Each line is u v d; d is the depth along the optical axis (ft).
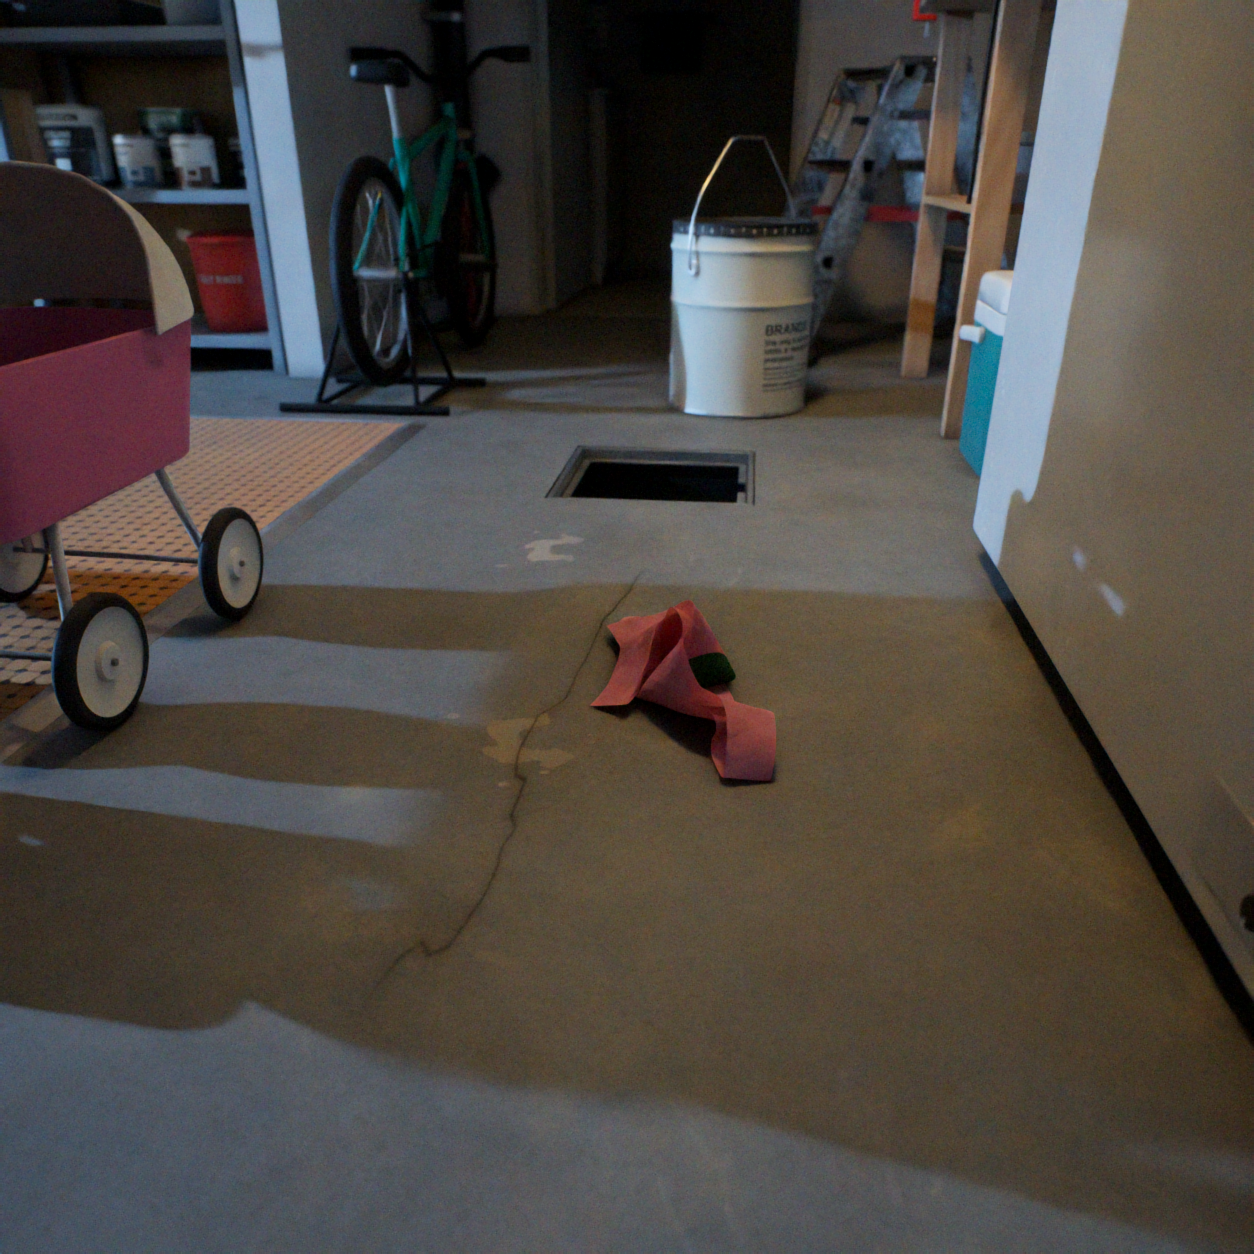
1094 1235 1.779
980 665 3.802
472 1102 2.032
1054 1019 2.228
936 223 8.335
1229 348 2.334
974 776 3.113
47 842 2.811
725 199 16.669
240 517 4.110
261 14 7.712
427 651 3.913
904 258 11.818
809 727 3.384
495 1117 2.000
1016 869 2.702
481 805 2.973
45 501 3.164
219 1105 2.025
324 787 3.059
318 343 8.781
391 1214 1.815
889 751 3.245
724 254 6.996
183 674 3.737
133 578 4.551
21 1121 1.992
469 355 9.974
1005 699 3.560
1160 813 2.572
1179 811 2.466
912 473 6.162
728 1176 1.883
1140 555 2.786
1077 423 3.370
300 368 8.899
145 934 2.475
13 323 3.973
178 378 3.810
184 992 2.302
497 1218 1.808
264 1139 1.955
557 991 2.304
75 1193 1.852
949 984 2.323
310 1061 2.125
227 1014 2.242
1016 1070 2.103
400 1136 1.961
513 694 3.595
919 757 3.212
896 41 10.884
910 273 11.882
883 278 11.940
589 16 15.744
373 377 7.679
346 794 3.025
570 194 13.482
